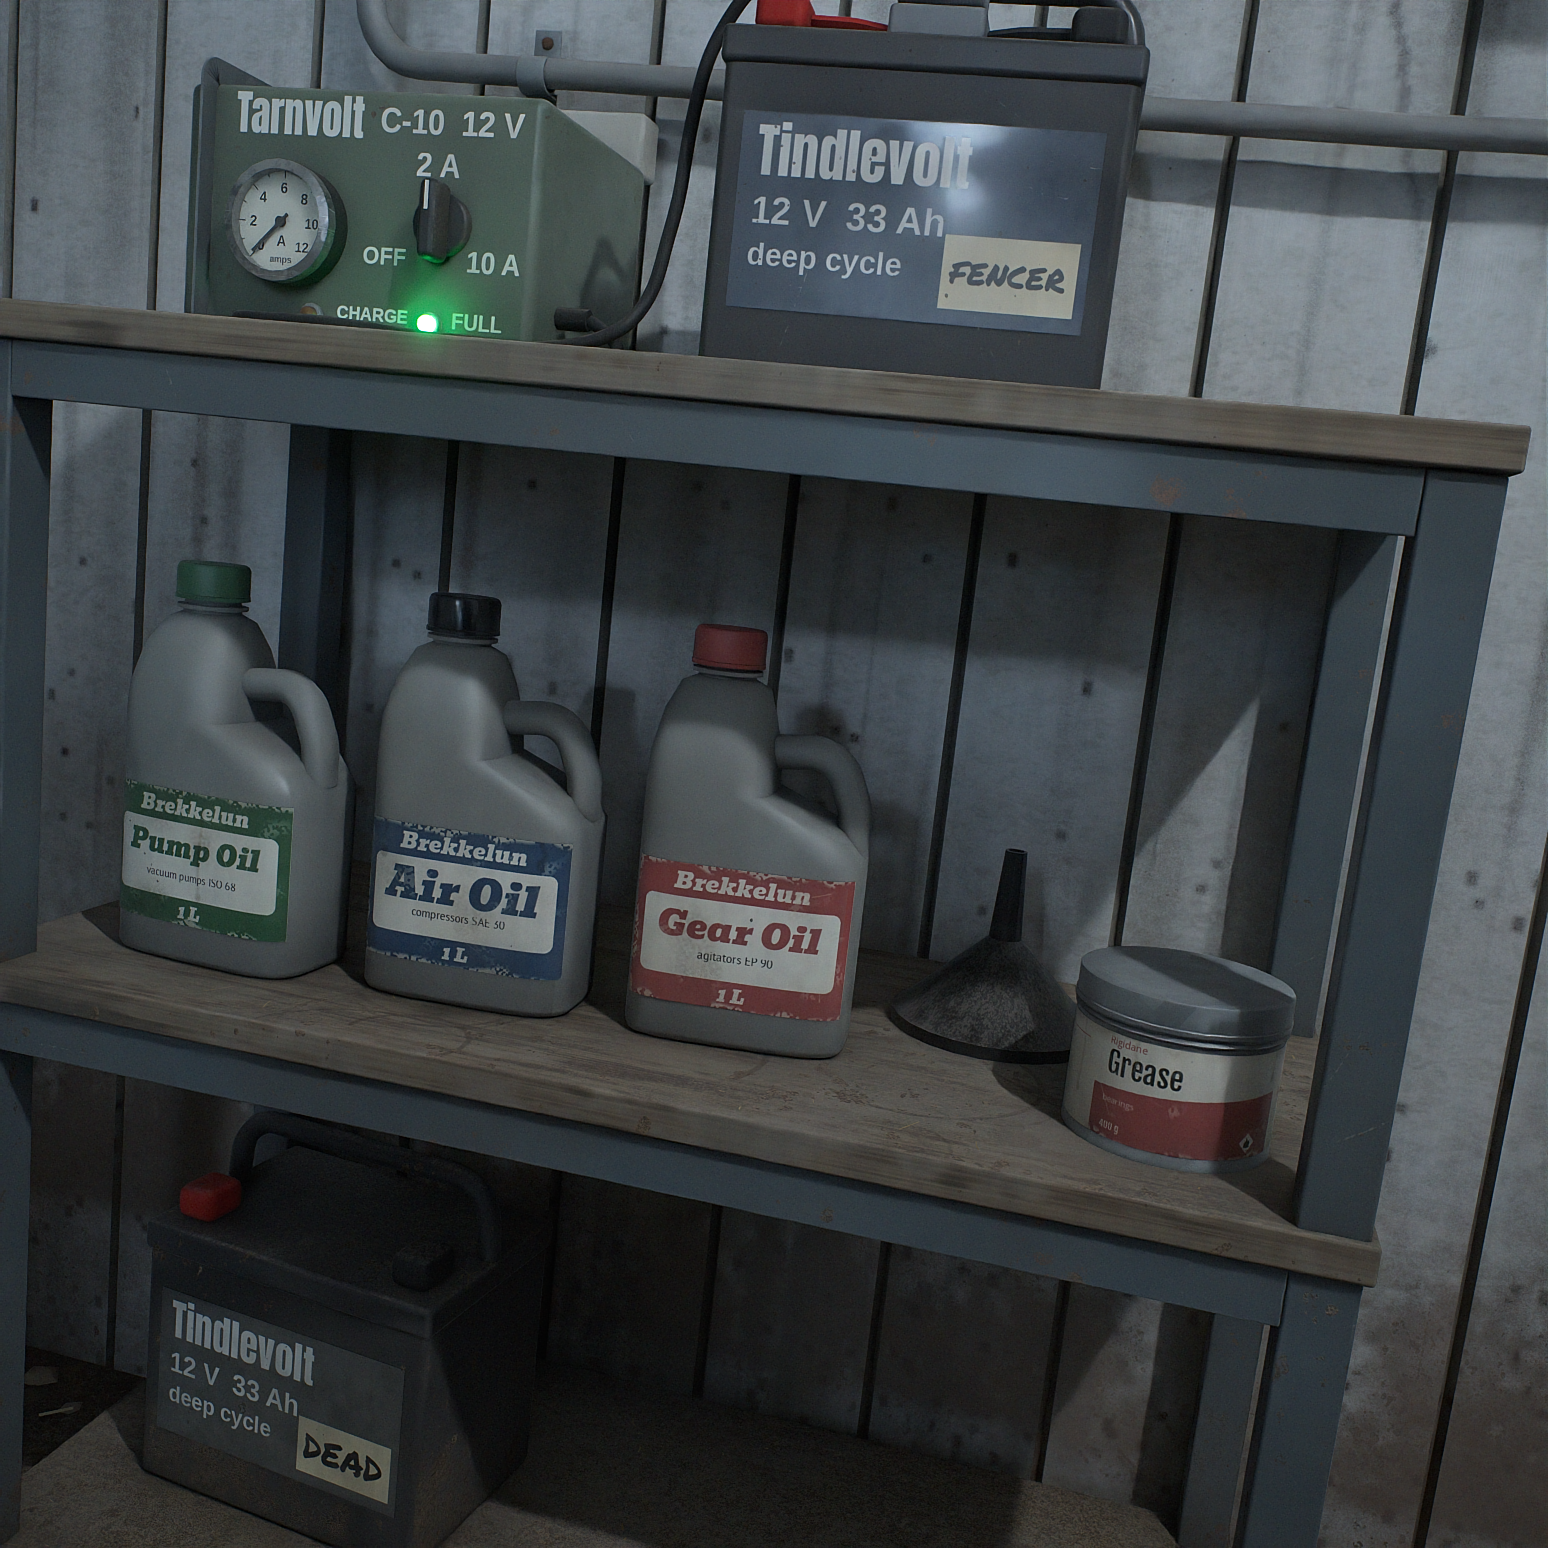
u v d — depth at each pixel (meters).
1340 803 0.874
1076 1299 0.999
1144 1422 0.999
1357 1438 0.965
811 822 0.754
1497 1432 0.943
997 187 0.701
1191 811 0.940
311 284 0.817
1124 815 0.951
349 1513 0.859
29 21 1.068
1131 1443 1.003
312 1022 0.741
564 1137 0.707
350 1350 0.846
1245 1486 0.668
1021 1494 0.988
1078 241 0.698
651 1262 1.073
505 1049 0.733
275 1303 0.862
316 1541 0.873
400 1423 0.838
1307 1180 0.625
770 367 0.632
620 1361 1.089
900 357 0.720
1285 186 0.881
